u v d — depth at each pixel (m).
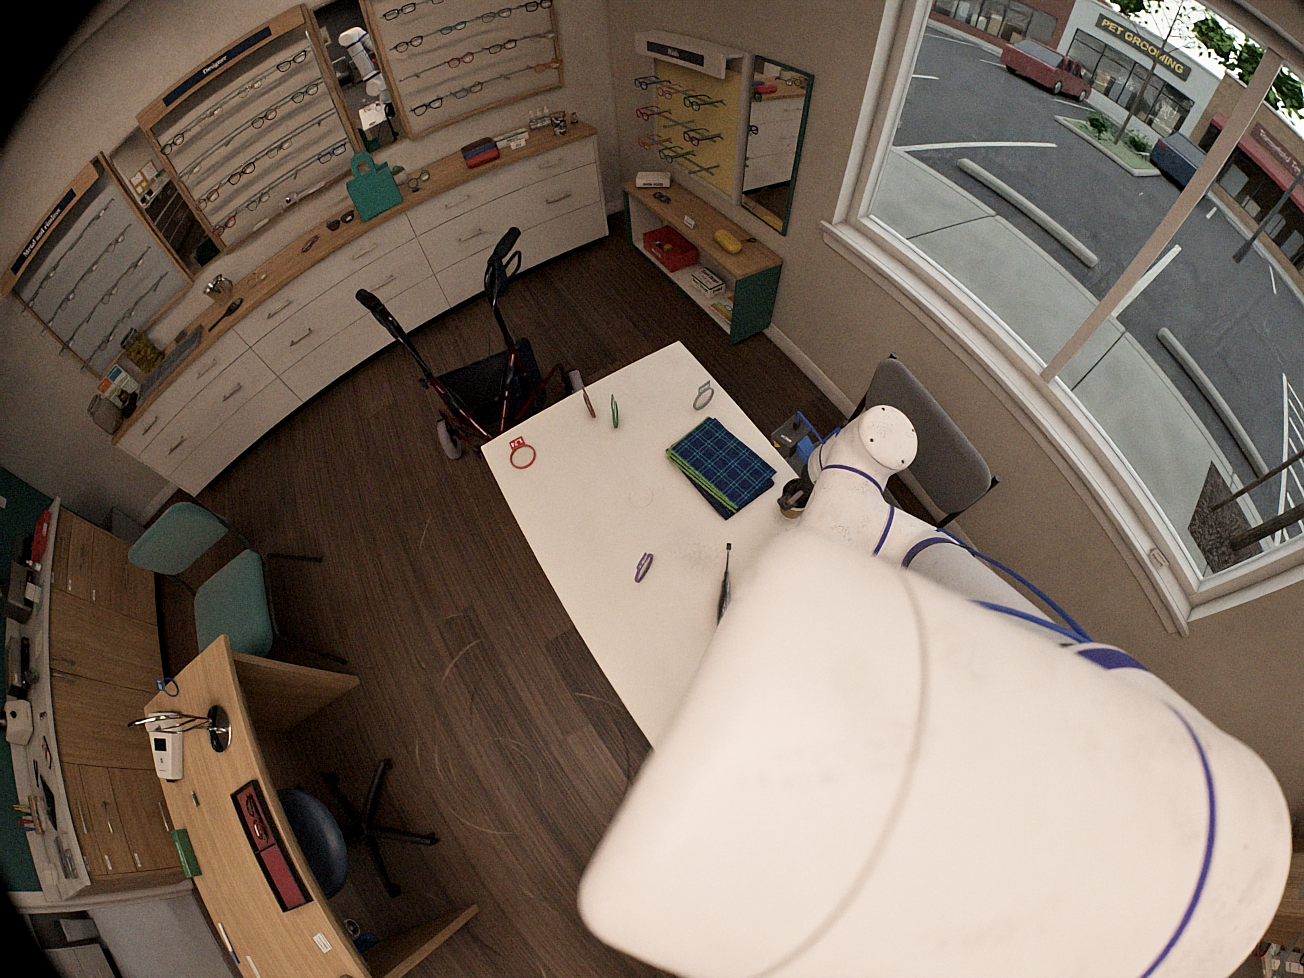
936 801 0.063
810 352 2.023
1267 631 0.616
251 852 0.622
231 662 0.834
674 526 1.019
